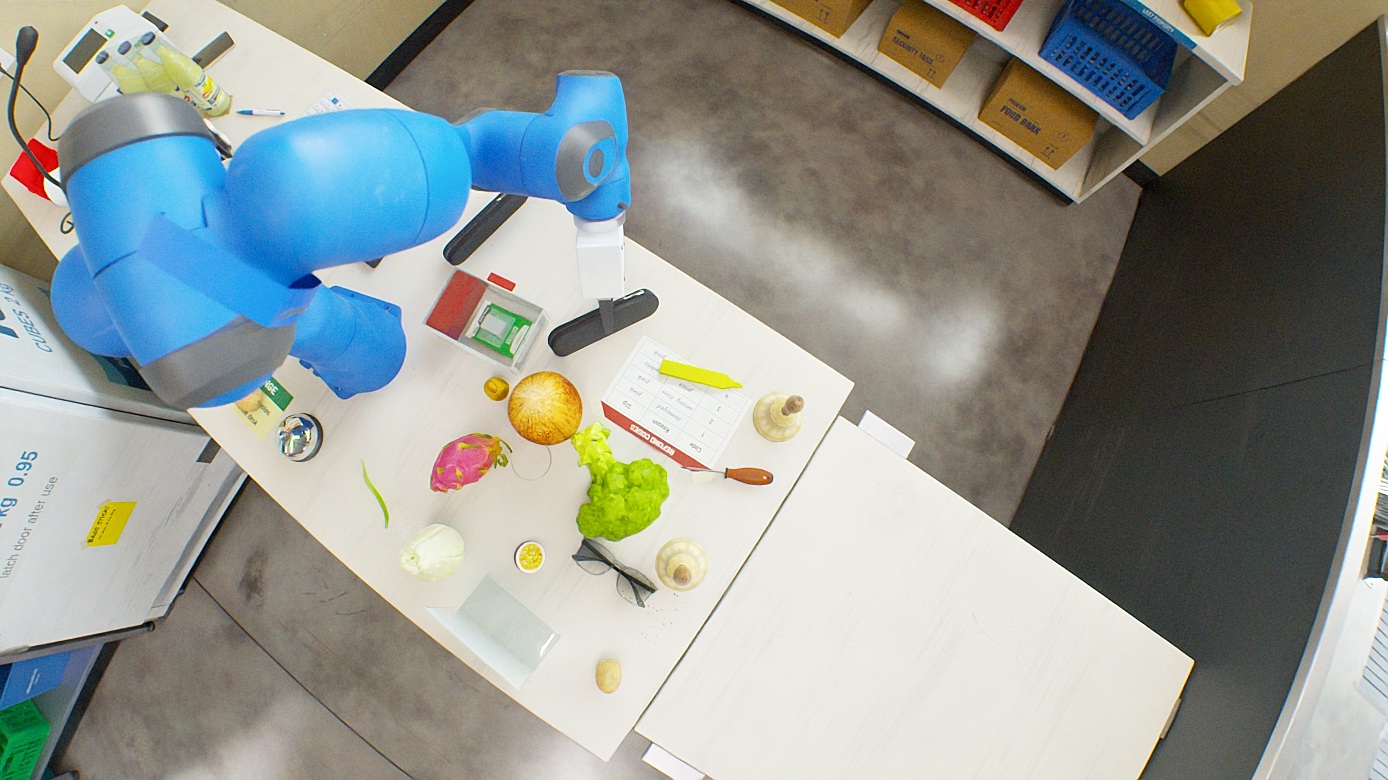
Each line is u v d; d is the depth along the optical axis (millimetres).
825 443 885
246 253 299
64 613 1063
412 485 855
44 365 898
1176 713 794
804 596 837
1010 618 834
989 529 863
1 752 1260
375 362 832
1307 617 658
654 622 824
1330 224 969
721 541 851
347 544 832
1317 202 1035
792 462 878
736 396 896
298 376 885
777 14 2041
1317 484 760
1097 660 819
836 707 803
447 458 794
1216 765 662
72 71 854
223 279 287
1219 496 981
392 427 872
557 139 548
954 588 843
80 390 950
